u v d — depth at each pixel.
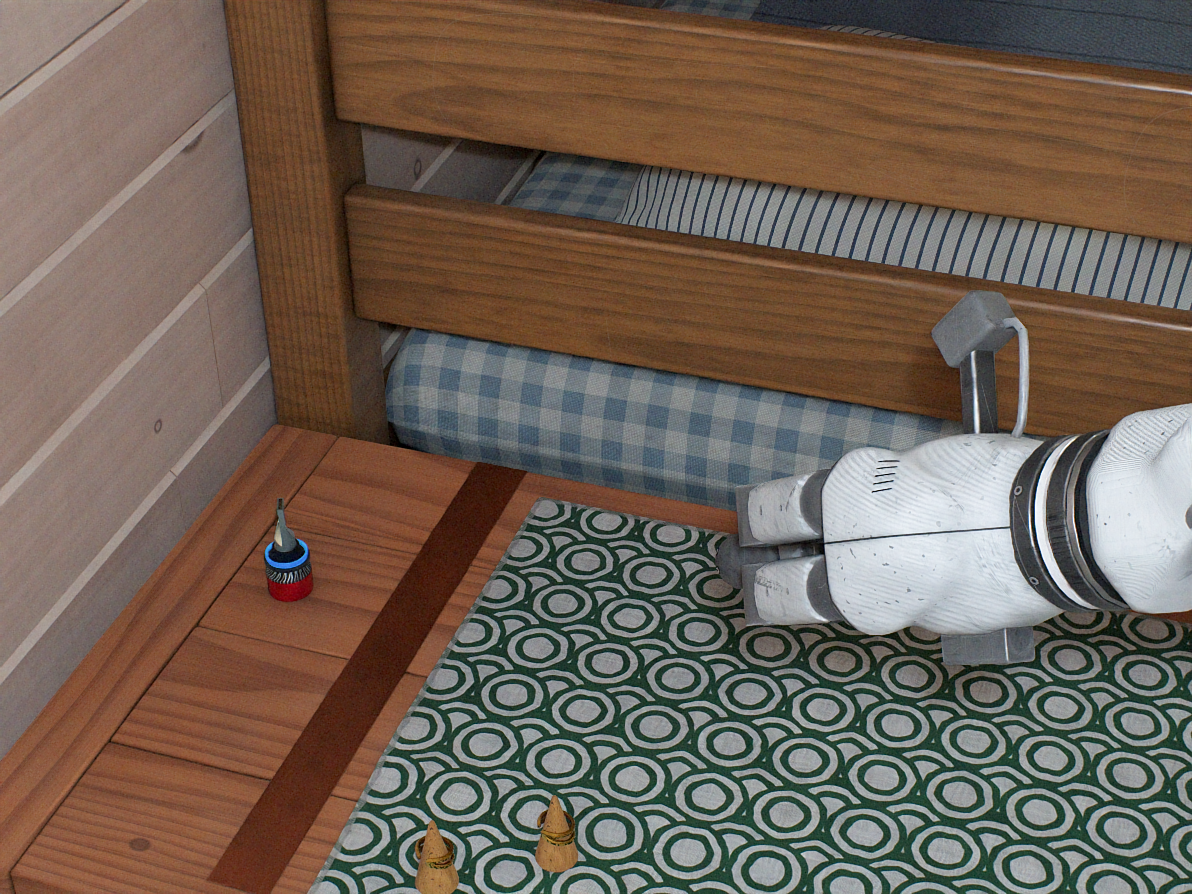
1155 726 1.262
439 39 1.392
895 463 0.681
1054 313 1.358
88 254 1.339
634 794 1.219
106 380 1.400
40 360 1.305
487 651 1.328
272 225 1.506
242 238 1.562
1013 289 1.373
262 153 1.472
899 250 1.596
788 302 1.422
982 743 1.251
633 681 1.302
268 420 1.656
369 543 1.427
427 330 1.669
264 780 1.234
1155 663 1.311
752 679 1.302
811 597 0.703
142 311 1.422
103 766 1.245
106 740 1.266
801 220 1.628
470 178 2.011
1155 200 1.288
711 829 1.193
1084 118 1.272
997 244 1.571
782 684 1.298
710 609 1.360
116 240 1.370
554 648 1.330
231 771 1.244
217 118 1.478
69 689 1.303
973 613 0.677
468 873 1.168
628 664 1.316
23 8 1.217
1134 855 1.173
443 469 1.497
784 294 1.419
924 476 0.670
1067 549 0.636
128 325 1.407
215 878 1.168
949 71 1.284
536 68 1.380
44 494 1.339
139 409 1.443
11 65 1.215
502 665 1.316
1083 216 1.311
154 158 1.402
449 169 1.951
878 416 1.560
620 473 1.639
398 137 1.814
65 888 1.166
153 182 1.405
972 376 0.703
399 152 1.823
